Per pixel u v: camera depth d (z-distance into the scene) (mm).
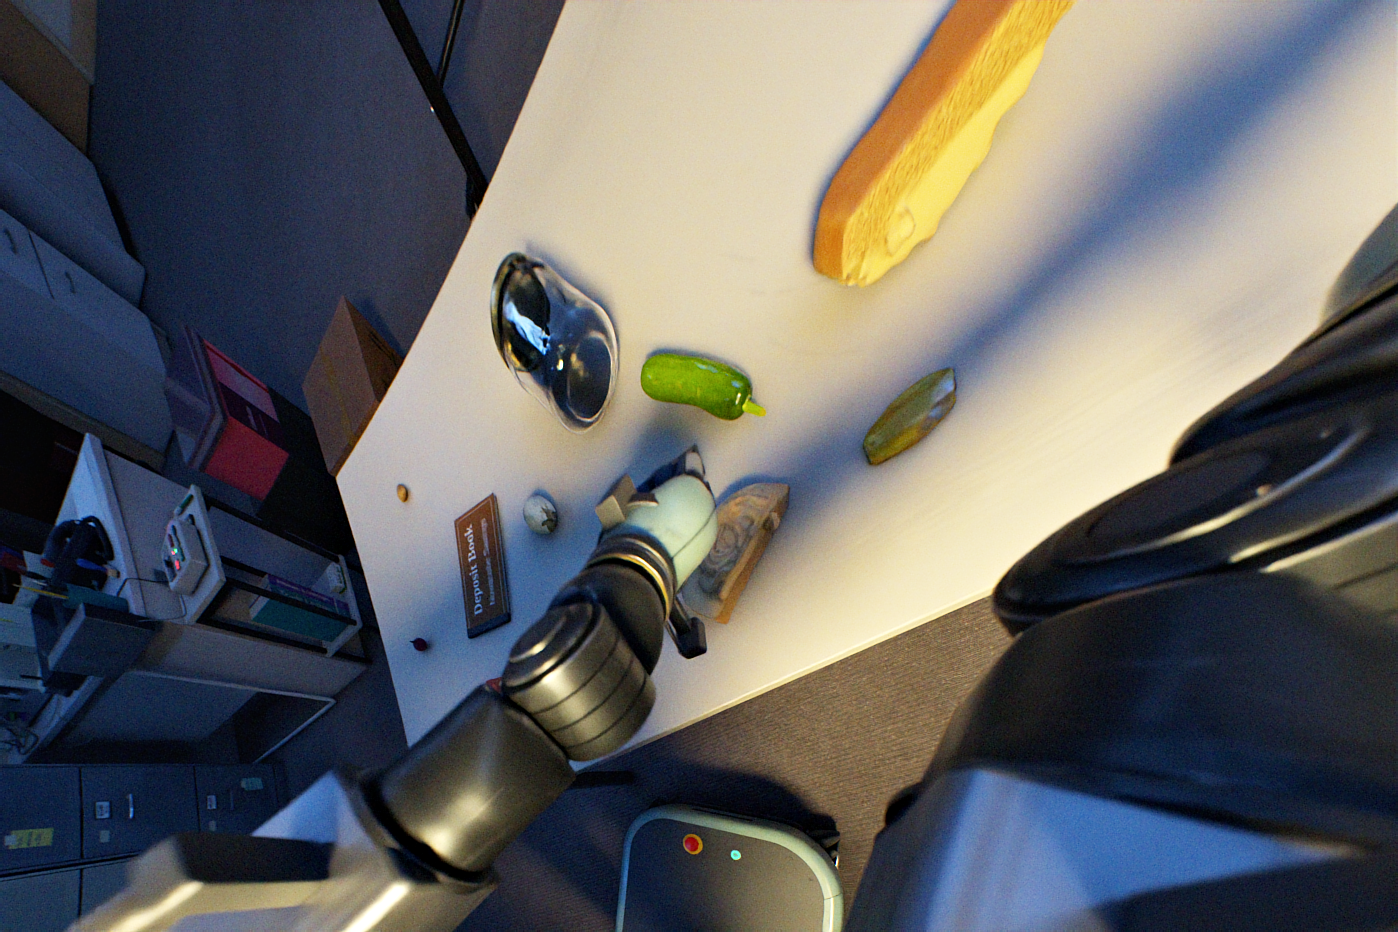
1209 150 313
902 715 944
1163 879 87
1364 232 287
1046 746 110
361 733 2220
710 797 1161
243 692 2177
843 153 407
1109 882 88
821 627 384
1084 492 316
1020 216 347
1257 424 144
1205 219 310
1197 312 306
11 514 4454
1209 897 73
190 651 1812
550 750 175
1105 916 85
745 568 402
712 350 455
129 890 119
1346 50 299
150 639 1715
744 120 453
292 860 143
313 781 2470
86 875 2004
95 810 2084
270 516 2054
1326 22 303
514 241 610
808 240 415
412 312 1963
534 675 156
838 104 412
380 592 799
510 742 160
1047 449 326
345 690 2316
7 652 2000
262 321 2689
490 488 636
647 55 510
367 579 823
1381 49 295
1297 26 307
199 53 2816
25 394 3205
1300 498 119
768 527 377
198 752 2858
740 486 430
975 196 361
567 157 563
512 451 611
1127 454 310
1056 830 93
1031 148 349
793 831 858
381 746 2117
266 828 164
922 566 352
